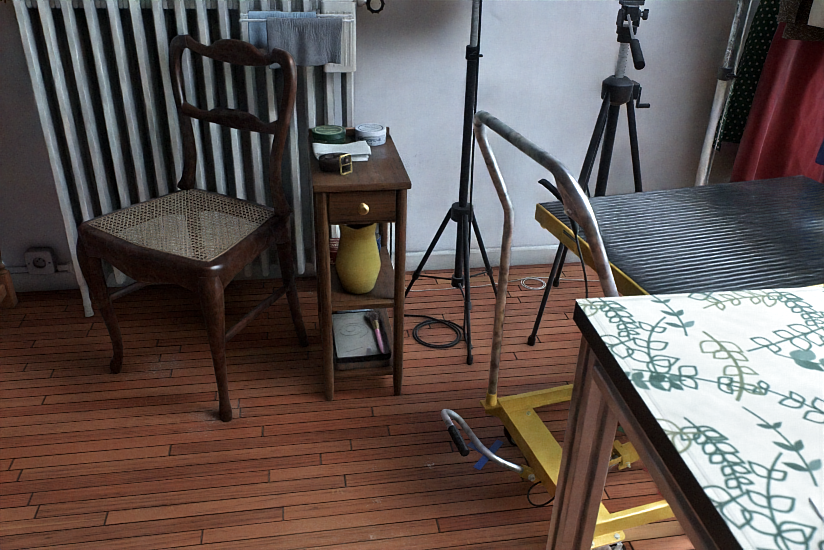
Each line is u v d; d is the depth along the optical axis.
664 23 2.299
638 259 1.277
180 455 1.705
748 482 0.573
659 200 1.528
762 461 0.595
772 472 0.584
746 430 0.629
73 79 1.997
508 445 1.769
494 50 2.249
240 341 2.138
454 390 1.959
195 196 1.953
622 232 1.377
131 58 1.996
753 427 0.633
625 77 1.919
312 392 1.933
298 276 2.501
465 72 2.268
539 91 2.339
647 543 1.513
